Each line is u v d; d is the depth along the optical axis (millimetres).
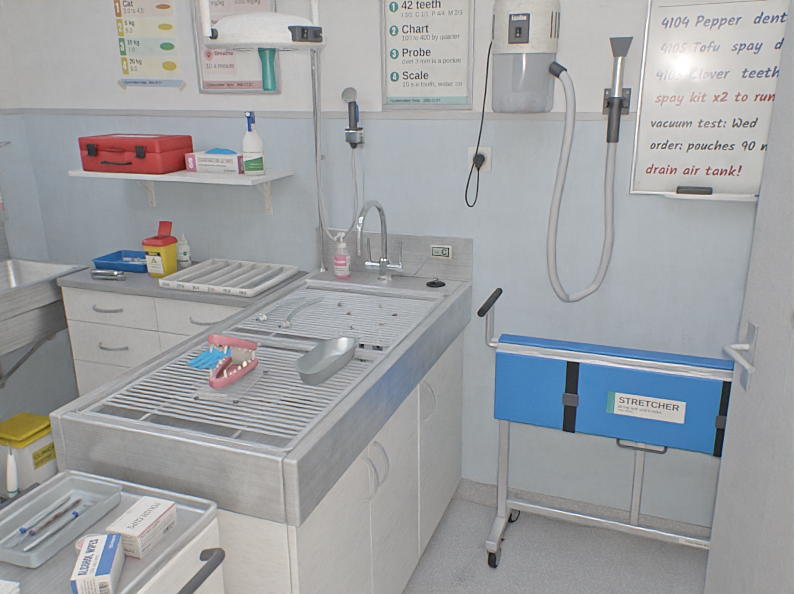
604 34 2126
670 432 2110
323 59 2471
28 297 2609
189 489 1464
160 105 2770
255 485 1394
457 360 2519
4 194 2976
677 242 2219
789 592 1442
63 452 1572
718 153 2096
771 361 1494
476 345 2574
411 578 2363
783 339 1446
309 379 1677
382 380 1740
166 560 1258
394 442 1950
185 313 2527
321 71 2486
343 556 1680
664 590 2302
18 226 3053
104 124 2889
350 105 2430
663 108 2113
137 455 1490
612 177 2188
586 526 2623
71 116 2937
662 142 2141
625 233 2267
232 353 1750
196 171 2584
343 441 1547
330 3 2403
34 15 2860
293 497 1367
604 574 2374
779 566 1478
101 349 2730
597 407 2170
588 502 2596
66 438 1554
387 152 2480
